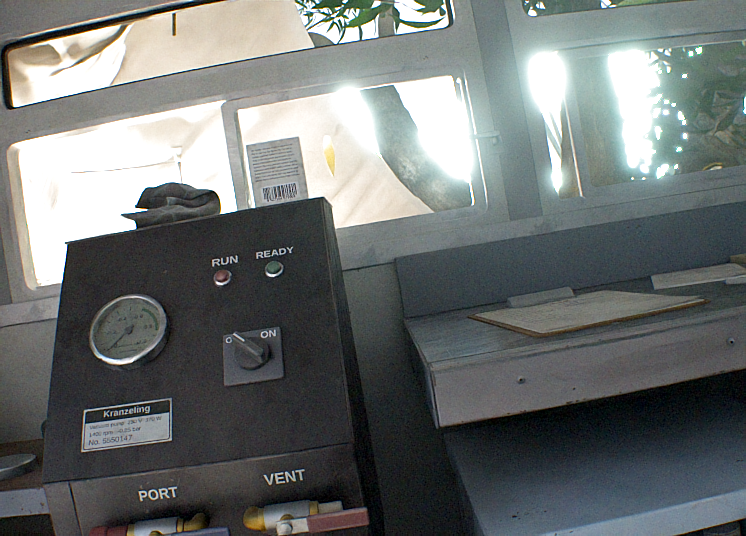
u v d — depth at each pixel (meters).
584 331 0.848
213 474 0.759
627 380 0.793
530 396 0.793
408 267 1.318
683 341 0.792
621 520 0.795
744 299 0.862
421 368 0.911
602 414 1.232
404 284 1.319
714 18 1.349
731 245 1.320
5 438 1.370
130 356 0.837
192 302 0.878
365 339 1.367
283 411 0.785
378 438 1.373
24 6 1.341
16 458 1.134
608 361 0.792
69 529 0.760
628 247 1.319
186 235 0.939
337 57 1.349
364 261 1.357
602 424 1.174
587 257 1.319
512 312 1.100
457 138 1.323
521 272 1.319
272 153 0.996
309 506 0.731
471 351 0.848
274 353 0.822
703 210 1.317
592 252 1.319
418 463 1.375
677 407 1.183
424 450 1.374
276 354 0.822
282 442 0.764
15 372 1.365
